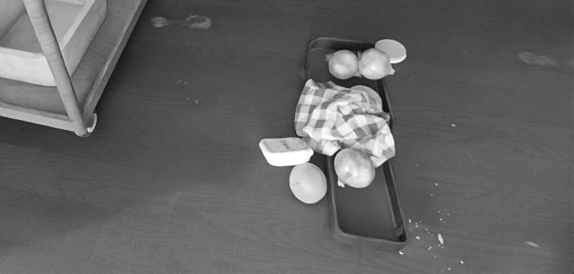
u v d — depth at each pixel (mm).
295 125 976
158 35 1251
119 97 1076
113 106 1054
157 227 823
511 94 1040
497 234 791
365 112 960
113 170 920
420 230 802
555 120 978
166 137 979
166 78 1119
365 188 866
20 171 926
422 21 1258
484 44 1175
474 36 1201
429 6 1310
